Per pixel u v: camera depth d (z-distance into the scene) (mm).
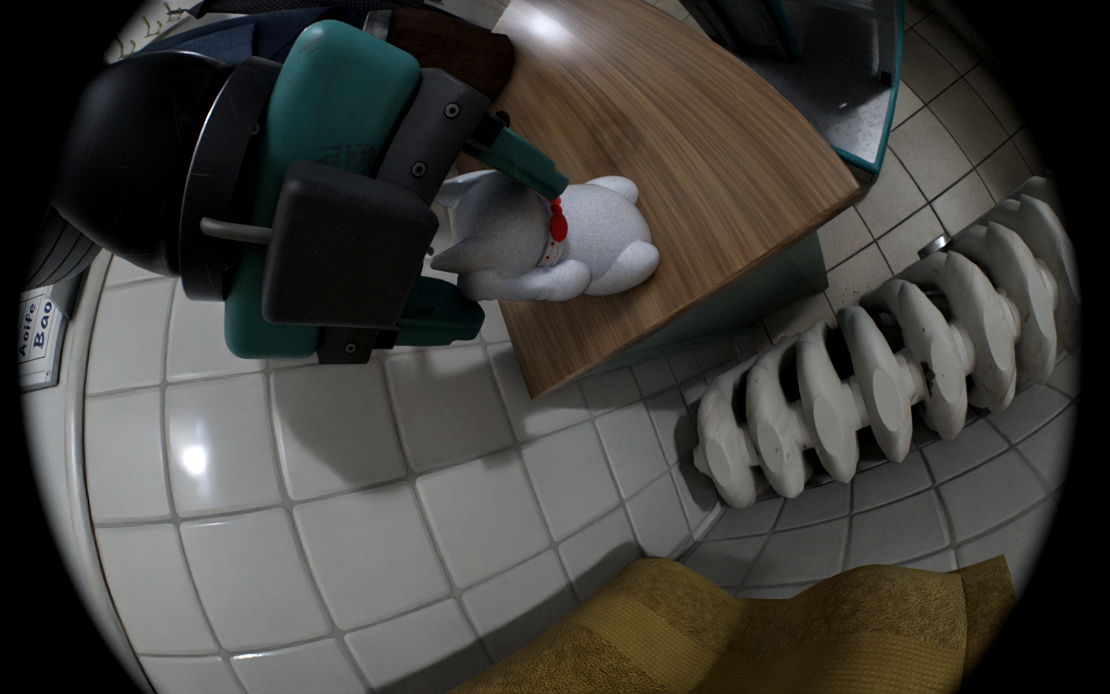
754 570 243
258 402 182
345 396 231
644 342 357
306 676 103
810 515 274
